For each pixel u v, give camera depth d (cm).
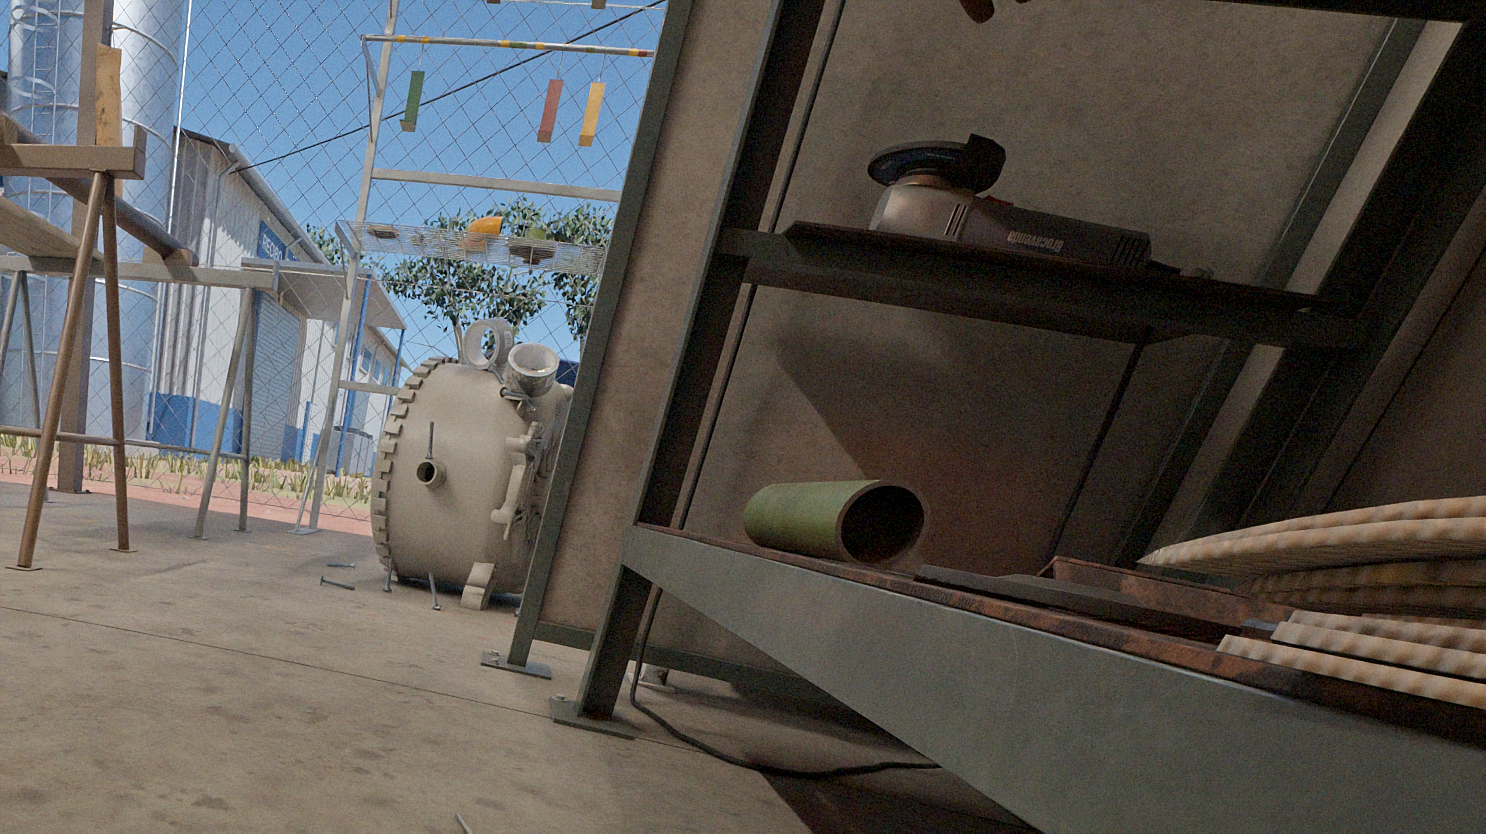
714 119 91.1
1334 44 73.1
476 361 172.3
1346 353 67.0
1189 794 14.4
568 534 115.4
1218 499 75.3
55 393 140.3
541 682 117.9
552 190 245.5
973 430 95.9
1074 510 95.9
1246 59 75.5
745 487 106.3
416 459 169.3
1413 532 11.2
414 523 176.6
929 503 100.5
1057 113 81.8
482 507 166.0
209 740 74.5
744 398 102.2
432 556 181.7
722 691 135.1
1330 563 13.8
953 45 82.1
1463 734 10.5
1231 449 73.6
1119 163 81.9
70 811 57.2
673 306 100.3
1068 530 96.9
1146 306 69.3
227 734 76.7
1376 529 11.8
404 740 82.6
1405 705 11.4
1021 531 98.5
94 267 224.9
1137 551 94.7
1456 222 59.9
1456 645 10.3
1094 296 70.2
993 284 72.2
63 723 73.5
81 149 132.8
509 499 160.0
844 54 85.2
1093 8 77.5
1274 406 71.2
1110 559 96.7
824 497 54.8
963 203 71.8
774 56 72.2
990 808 93.8
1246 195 79.7
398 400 170.3
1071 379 90.8
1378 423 69.0
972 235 72.8
